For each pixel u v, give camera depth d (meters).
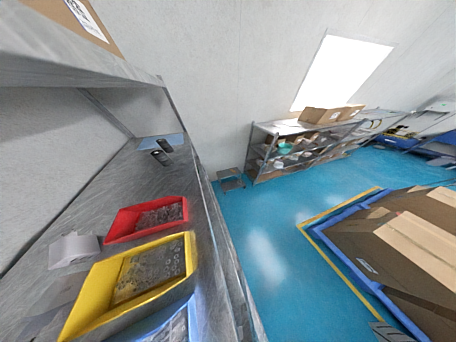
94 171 0.506
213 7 0.525
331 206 1.599
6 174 0.285
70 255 0.204
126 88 0.652
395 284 0.749
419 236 0.739
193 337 0.154
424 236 0.738
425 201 1.034
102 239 0.274
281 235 1.292
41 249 0.258
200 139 1.168
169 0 0.473
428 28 1.008
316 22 0.701
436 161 2.327
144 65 0.602
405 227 0.787
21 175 0.307
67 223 0.308
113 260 0.220
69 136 0.462
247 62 0.751
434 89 2.145
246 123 1.204
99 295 0.181
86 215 0.327
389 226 0.793
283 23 0.653
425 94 2.195
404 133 2.685
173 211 0.331
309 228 1.319
